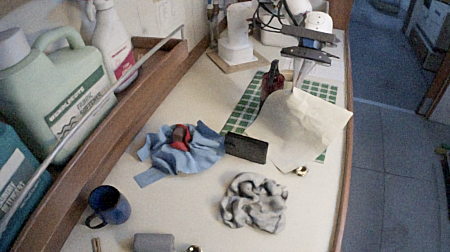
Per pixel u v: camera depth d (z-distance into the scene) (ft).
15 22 1.189
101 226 2.053
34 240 1.113
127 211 2.111
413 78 8.891
